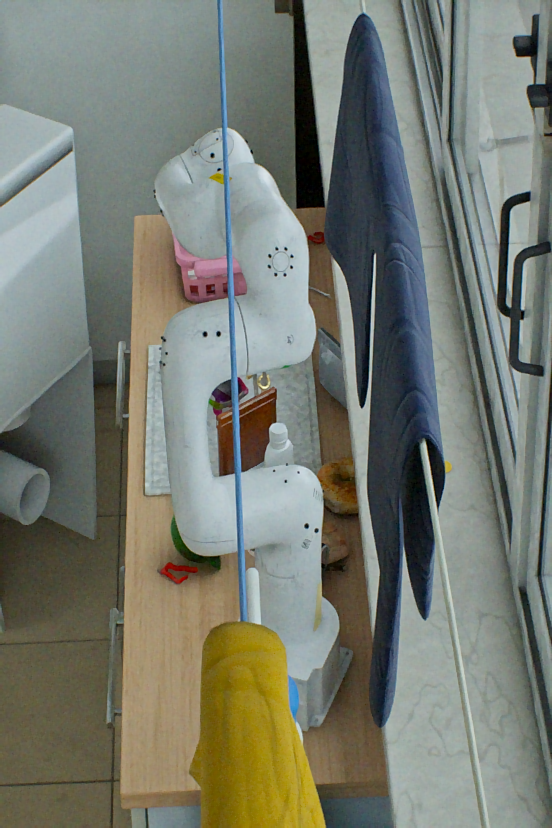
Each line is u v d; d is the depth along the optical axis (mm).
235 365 1438
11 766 3526
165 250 3238
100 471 4143
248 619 2197
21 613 3824
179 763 2395
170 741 2423
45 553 3954
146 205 4085
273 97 3969
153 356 3012
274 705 1198
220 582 2637
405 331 1480
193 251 2320
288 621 2404
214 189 2305
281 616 2401
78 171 4038
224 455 2762
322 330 2909
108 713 2585
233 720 1179
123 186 4060
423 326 1512
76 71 3922
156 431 2875
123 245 4132
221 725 1178
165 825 2406
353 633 2558
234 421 1395
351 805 2401
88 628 3789
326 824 2416
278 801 1136
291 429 2872
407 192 1643
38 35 3878
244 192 2266
